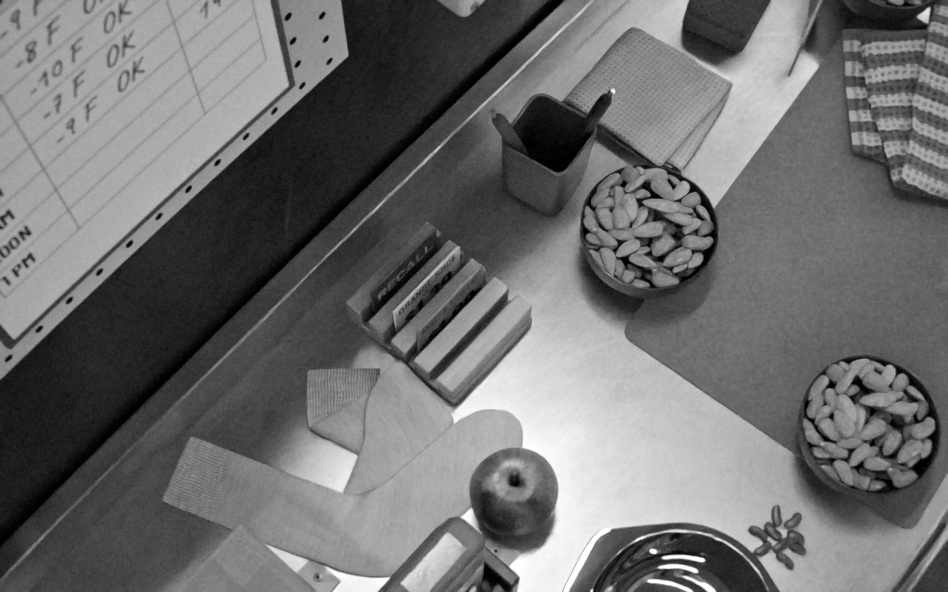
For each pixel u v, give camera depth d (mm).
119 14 559
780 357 1042
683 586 960
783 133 1132
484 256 1080
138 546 972
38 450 876
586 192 1107
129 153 641
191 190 777
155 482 994
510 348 1045
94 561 966
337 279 1061
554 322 1055
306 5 744
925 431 943
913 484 935
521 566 970
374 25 876
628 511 989
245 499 987
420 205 1099
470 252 1081
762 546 972
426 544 783
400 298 1024
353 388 1027
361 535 968
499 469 936
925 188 1083
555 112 1059
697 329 1051
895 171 1092
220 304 970
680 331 1050
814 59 1169
